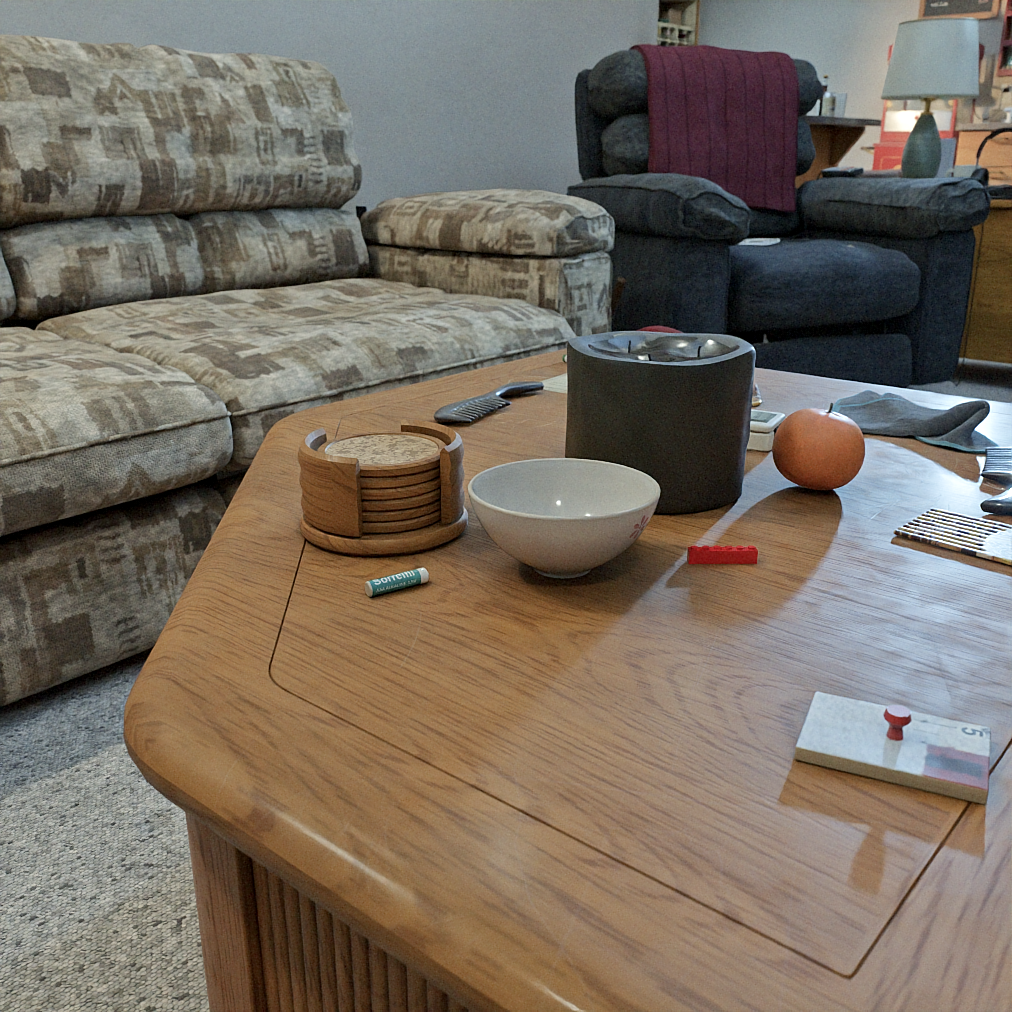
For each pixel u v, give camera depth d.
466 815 0.439
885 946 0.367
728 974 0.354
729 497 0.821
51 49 1.932
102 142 1.960
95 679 1.509
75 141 1.921
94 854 1.132
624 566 0.704
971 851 0.416
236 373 1.587
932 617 0.626
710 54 3.108
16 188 1.846
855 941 0.369
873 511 0.811
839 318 2.781
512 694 0.538
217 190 2.153
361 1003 0.486
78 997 0.940
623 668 0.565
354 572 0.694
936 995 0.345
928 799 0.450
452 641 0.596
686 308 2.631
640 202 2.615
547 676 0.556
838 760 0.469
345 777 0.466
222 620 0.623
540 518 0.625
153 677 0.559
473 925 0.379
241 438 1.551
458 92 3.349
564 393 1.211
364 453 0.746
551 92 3.704
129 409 1.407
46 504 1.310
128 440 1.388
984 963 0.359
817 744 0.477
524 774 0.468
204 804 0.467
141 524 1.487
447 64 3.285
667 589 0.667
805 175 5.455
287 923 0.514
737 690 0.541
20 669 1.371
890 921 0.380
